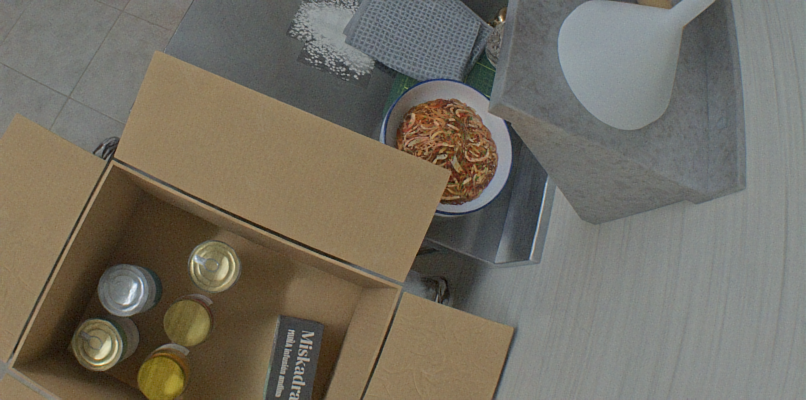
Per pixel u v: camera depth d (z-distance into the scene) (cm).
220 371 64.9
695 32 34.7
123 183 65.0
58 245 53.8
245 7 76.7
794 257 18.2
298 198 55.5
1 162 56.0
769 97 25.2
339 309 69.5
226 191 56.5
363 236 54.3
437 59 71.3
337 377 60.0
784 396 13.8
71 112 162.1
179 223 74.2
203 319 58.0
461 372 47.4
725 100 29.4
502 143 65.8
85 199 56.4
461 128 63.5
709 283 25.3
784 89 23.7
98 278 68.6
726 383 19.1
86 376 57.9
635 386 27.6
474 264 71.0
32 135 58.0
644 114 28.9
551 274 48.4
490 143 65.5
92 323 57.9
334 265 56.7
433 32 73.5
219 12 76.1
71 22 177.1
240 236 73.8
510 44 33.1
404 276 53.4
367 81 72.1
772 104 24.7
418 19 74.4
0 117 160.0
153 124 58.2
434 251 76.8
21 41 173.0
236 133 56.9
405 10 75.2
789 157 21.5
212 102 57.5
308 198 55.4
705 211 28.8
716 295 24.0
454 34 73.5
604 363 32.7
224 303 69.3
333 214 54.9
